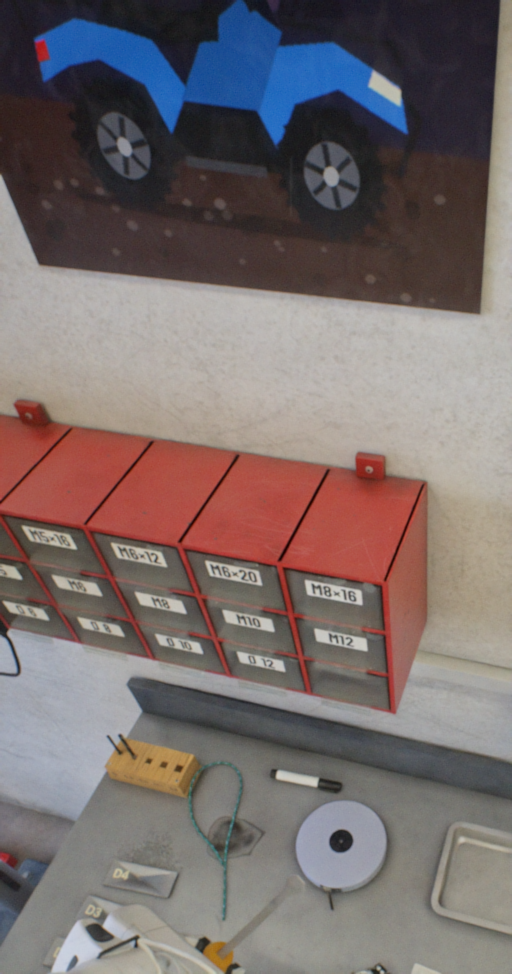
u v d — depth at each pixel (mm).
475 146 477
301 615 699
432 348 604
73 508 698
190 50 478
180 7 461
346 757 1204
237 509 692
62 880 1092
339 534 666
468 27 429
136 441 767
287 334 631
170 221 575
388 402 658
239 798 1169
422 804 1160
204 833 1136
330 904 1037
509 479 689
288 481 718
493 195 501
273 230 558
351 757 1198
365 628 687
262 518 683
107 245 607
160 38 478
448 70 448
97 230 599
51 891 1082
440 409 649
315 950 1019
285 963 1009
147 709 1272
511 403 624
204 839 1126
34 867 1938
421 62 449
